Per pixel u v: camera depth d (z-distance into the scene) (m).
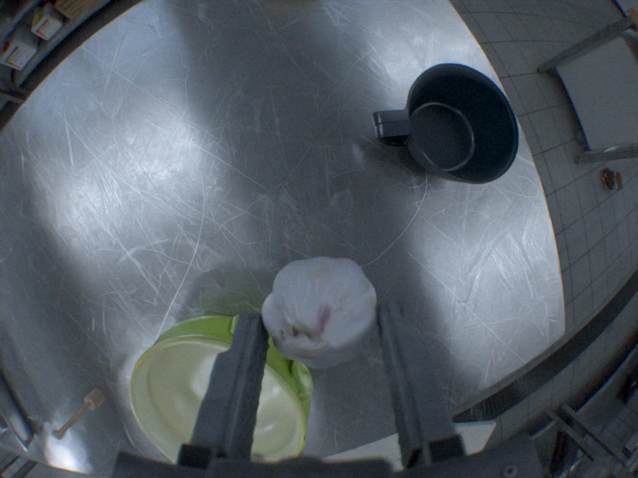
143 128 0.253
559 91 1.059
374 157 0.257
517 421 1.254
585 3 0.917
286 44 0.245
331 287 0.116
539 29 1.012
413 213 0.262
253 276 0.268
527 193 0.259
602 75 0.647
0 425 0.306
